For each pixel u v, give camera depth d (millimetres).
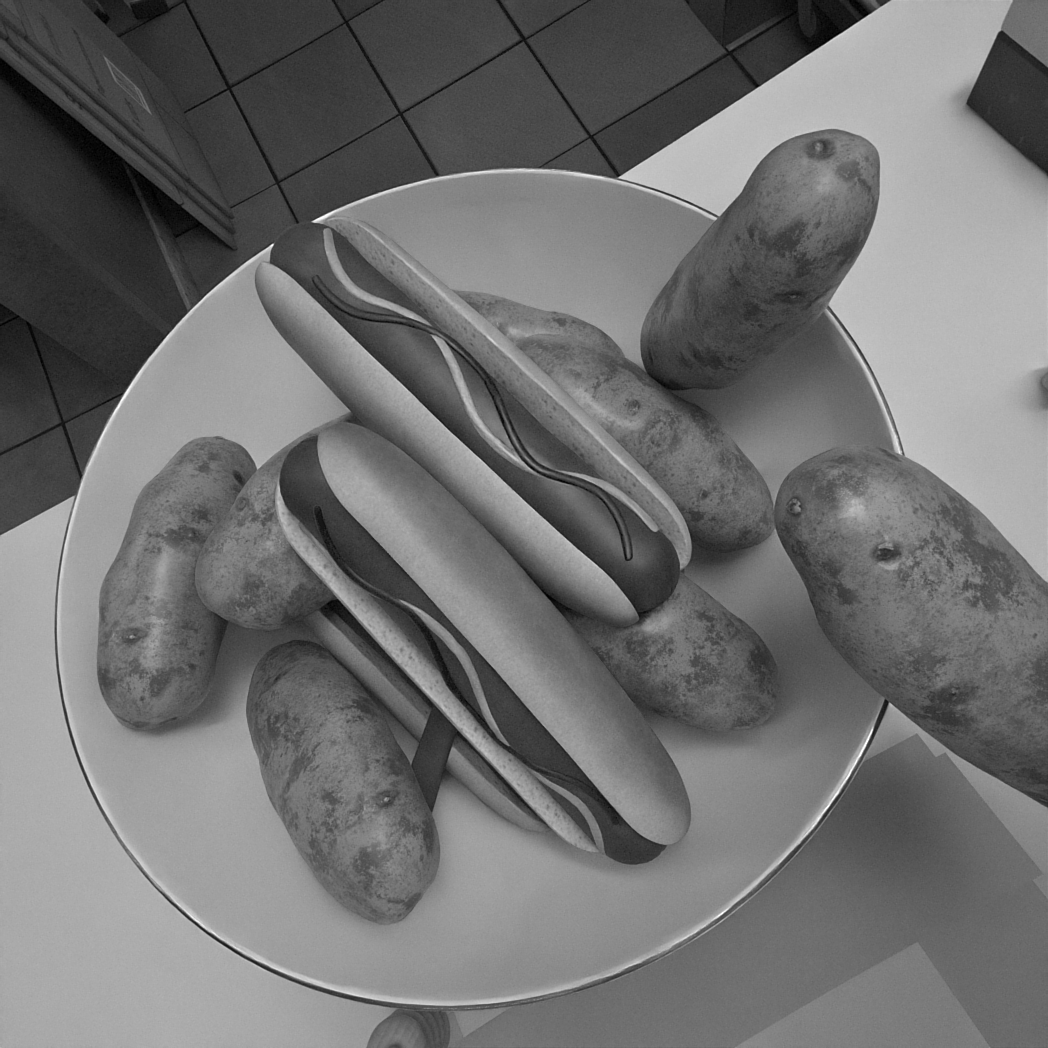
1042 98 302
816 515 158
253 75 1495
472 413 200
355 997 187
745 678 215
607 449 205
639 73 1316
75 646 237
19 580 354
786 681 232
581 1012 257
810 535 159
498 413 201
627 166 1264
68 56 1138
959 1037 238
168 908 295
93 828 310
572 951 194
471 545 186
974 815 253
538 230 273
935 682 155
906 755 262
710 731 245
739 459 235
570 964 188
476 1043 260
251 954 195
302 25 1507
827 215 163
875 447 168
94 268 978
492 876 235
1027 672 153
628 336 286
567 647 192
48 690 333
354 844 201
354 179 1371
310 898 222
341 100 1433
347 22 1490
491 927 214
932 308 310
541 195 261
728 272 183
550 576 197
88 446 1298
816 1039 244
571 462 202
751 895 177
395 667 245
